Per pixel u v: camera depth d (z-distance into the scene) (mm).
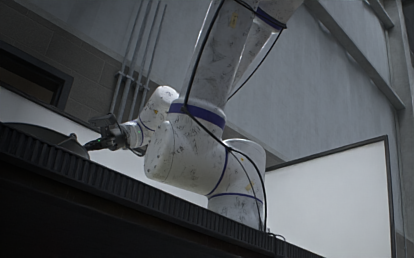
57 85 2323
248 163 1085
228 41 999
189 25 3493
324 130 5363
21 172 544
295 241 2233
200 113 972
